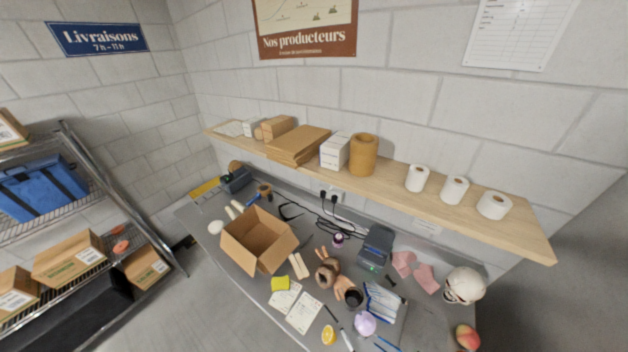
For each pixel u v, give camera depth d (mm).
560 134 436
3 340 805
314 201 1284
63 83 932
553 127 440
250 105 1221
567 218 506
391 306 702
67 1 845
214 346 1201
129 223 1454
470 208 536
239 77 1147
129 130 1293
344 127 885
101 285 1103
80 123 1046
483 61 467
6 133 659
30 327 867
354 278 850
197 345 1200
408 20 528
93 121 1098
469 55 480
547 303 475
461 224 487
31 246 975
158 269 1428
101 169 1181
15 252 921
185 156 1749
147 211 1563
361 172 696
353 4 588
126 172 1349
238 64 1092
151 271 1376
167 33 1298
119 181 1322
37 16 780
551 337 423
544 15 356
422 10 494
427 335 614
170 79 1429
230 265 916
